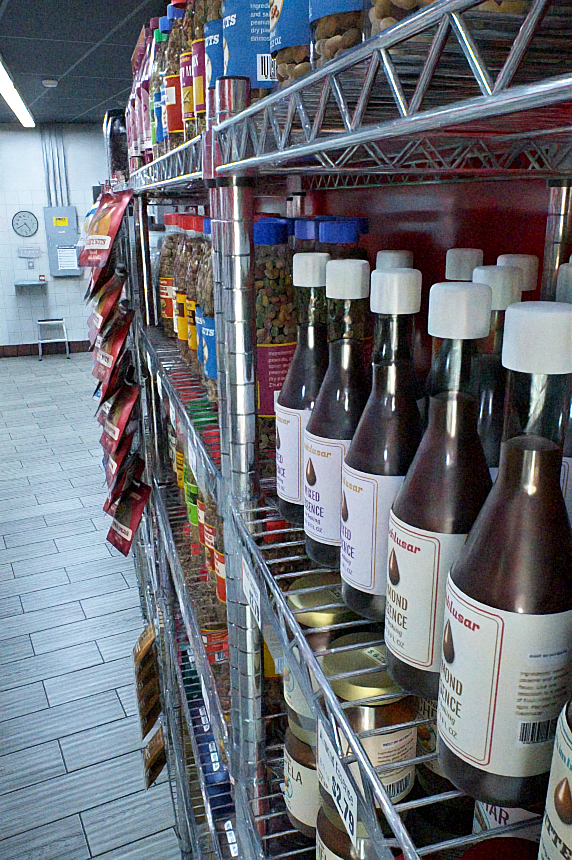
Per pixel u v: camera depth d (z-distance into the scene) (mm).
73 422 6191
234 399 579
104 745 2493
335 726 366
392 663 367
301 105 321
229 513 611
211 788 1326
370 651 513
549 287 682
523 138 551
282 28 446
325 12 370
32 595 3459
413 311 383
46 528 4175
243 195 530
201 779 1094
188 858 1889
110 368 1331
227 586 688
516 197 784
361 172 573
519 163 747
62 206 8482
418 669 353
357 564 420
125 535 1451
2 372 8066
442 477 328
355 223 679
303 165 1063
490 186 832
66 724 2596
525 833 425
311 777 611
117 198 1303
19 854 2068
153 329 1432
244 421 583
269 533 546
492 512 273
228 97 508
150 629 1609
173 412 898
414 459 344
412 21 207
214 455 984
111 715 2641
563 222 661
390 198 1102
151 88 1189
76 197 8540
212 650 1293
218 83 509
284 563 776
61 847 2092
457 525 327
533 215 758
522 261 468
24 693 2763
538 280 761
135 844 2102
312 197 1468
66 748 2480
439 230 961
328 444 459
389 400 397
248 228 539
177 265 1128
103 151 8469
